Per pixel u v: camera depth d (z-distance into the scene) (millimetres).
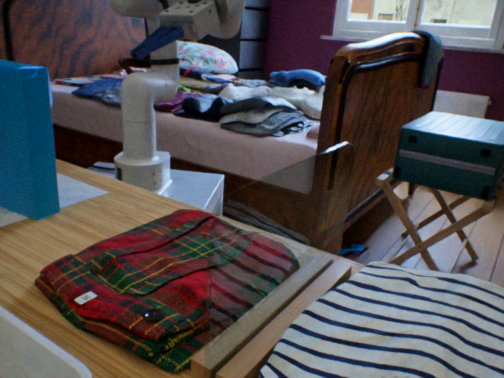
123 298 428
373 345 357
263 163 1842
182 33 784
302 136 1888
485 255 2334
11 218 636
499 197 3242
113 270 481
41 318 434
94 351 397
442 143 1668
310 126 2042
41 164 618
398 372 322
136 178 1058
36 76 581
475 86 3442
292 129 1930
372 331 376
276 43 4294
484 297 424
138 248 542
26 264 525
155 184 1086
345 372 333
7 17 2606
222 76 3259
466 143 1622
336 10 3938
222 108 1997
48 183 636
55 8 2846
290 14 4136
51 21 2846
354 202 2028
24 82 569
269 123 1885
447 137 1653
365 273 489
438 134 1669
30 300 460
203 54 3311
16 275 502
